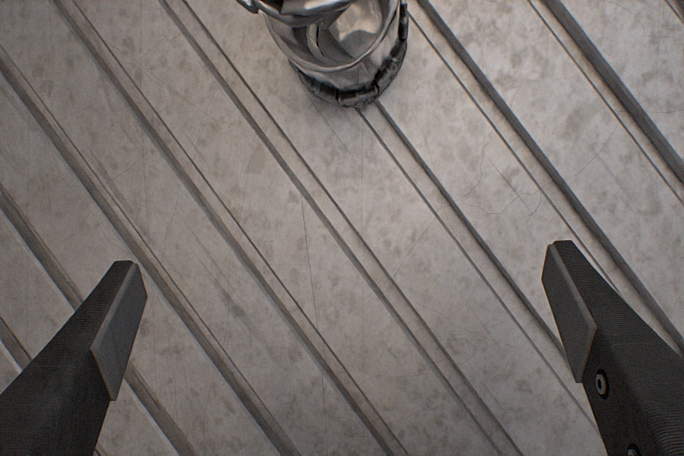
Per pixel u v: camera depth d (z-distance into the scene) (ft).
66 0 0.943
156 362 0.925
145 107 0.938
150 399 0.963
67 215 0.928
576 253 0.316
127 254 0.918
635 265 0.814
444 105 0.834
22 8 0.913
